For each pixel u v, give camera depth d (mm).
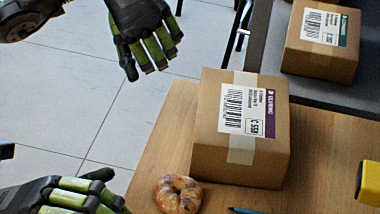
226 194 1373
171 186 1341
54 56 3183
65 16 3420
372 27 1898
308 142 1506
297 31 1719
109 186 2641
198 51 3318
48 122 2863
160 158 1427
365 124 1568
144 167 1404
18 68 3095
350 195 1404
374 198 1202
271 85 1486
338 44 1696
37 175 2646
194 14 3544
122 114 2942
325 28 1741
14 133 2797
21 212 789
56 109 2925
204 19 3520
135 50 1060
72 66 3143
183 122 1513
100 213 779
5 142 942
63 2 1330
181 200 1317
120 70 3156
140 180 1377
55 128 2841
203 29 3455
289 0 1948
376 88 1703
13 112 2885
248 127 1383
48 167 2681
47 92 2997
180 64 3231
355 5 1972
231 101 1436
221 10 3595
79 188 799
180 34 1080
